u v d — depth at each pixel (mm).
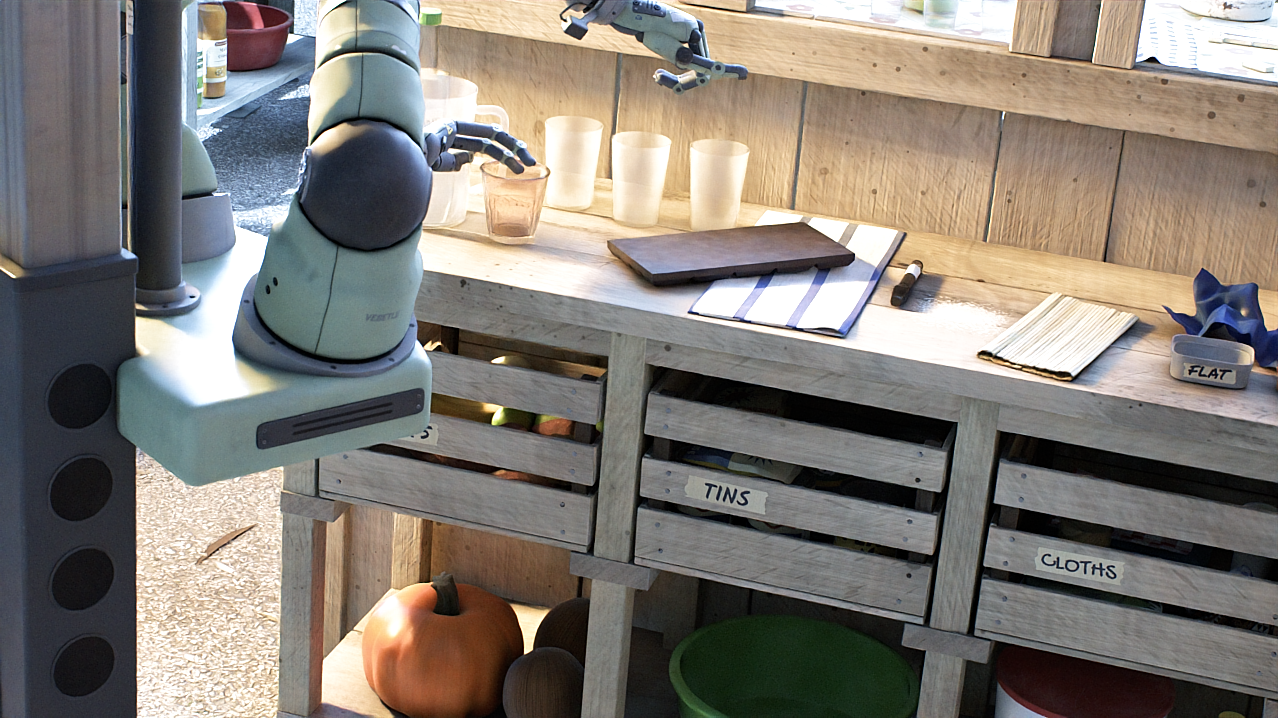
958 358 2641
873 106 3034
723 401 2987
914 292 2839
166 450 2091
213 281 2354
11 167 2056
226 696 3441
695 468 2784
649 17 2666
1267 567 2877
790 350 2672
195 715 3385
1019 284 2894
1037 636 2720
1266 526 2588
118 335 2140
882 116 3035
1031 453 2988
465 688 3050
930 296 2830
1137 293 2897
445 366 2841
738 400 2976
